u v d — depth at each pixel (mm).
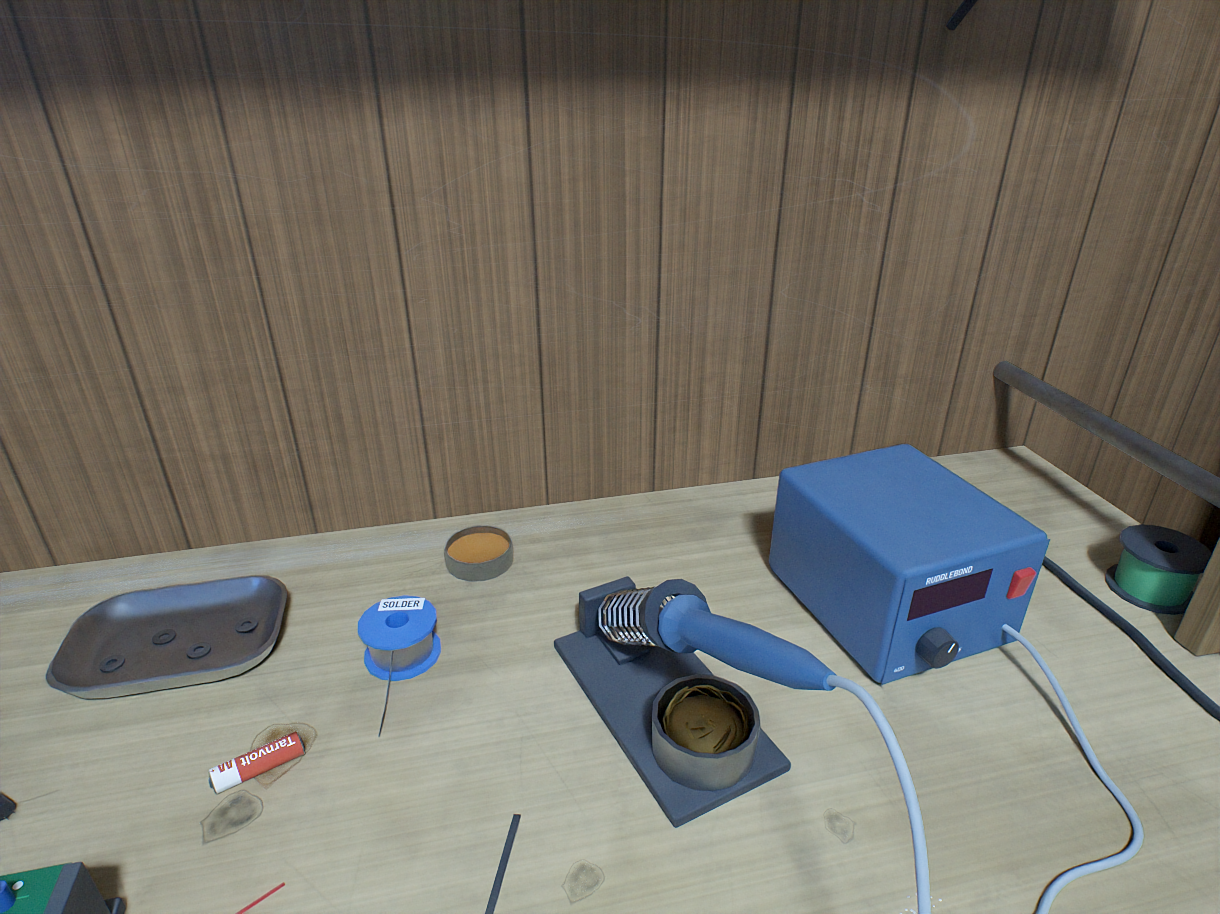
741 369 677
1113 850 402
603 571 611
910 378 724
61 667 497
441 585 595
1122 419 813
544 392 644
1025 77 611
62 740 465
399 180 541
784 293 652
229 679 509
